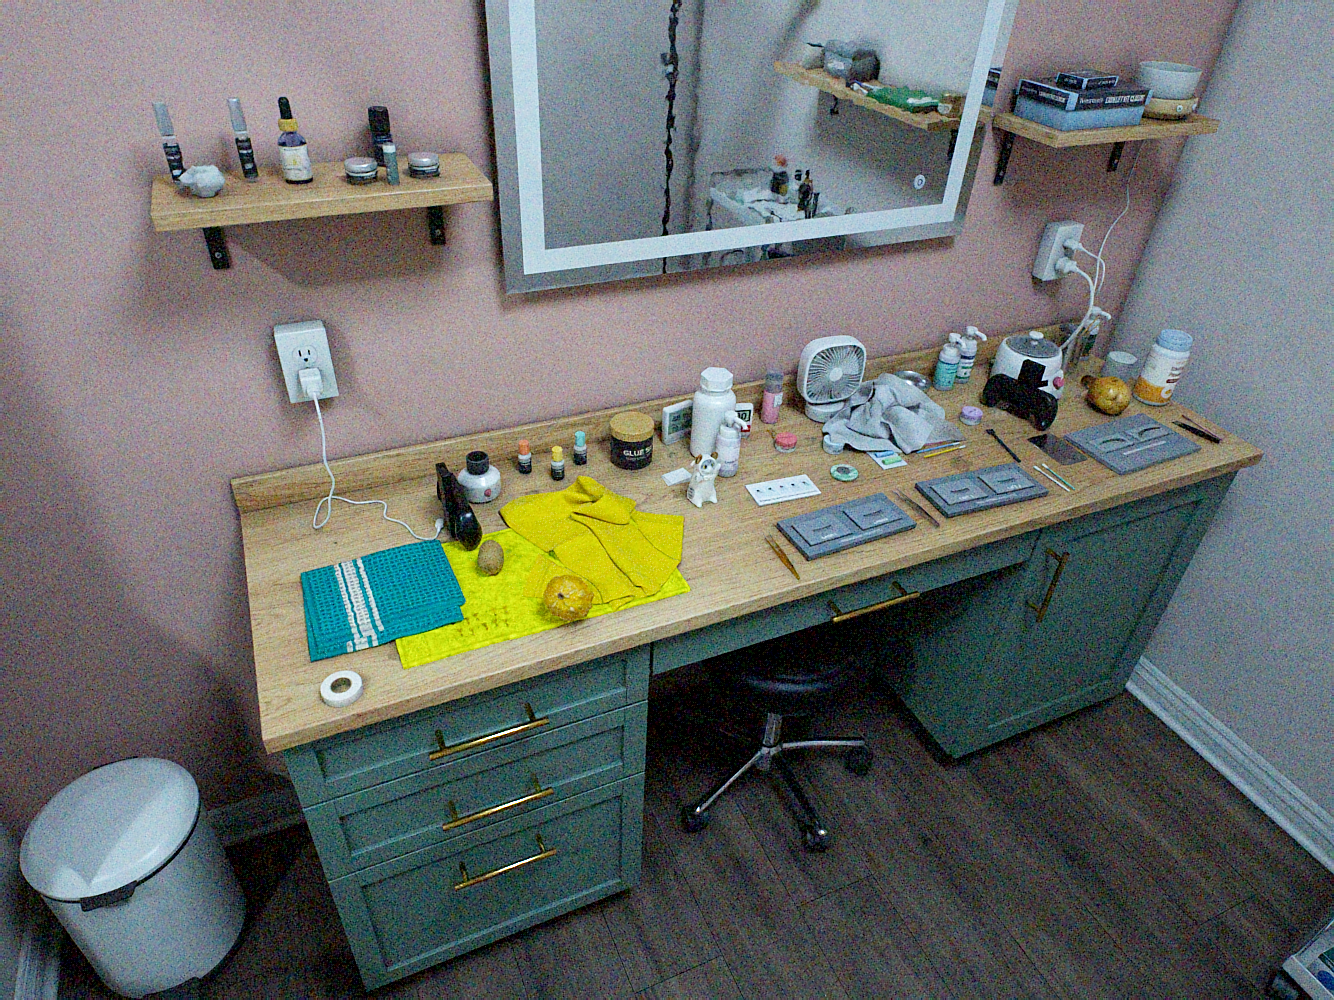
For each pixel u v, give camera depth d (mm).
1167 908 1775
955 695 1892
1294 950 1579
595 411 1596
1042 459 1636
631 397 1617
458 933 1533
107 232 1127
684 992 1606
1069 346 1888
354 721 1103
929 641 1937
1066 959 1683
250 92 1105
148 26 1027
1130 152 1786
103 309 1175
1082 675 1997
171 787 1469
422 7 1130
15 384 1183
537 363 1495
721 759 2027
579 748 1376
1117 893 1797
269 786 1797
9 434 1215
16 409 1201
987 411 1775
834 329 1727
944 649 1893
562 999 1588
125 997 1538
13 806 1566
